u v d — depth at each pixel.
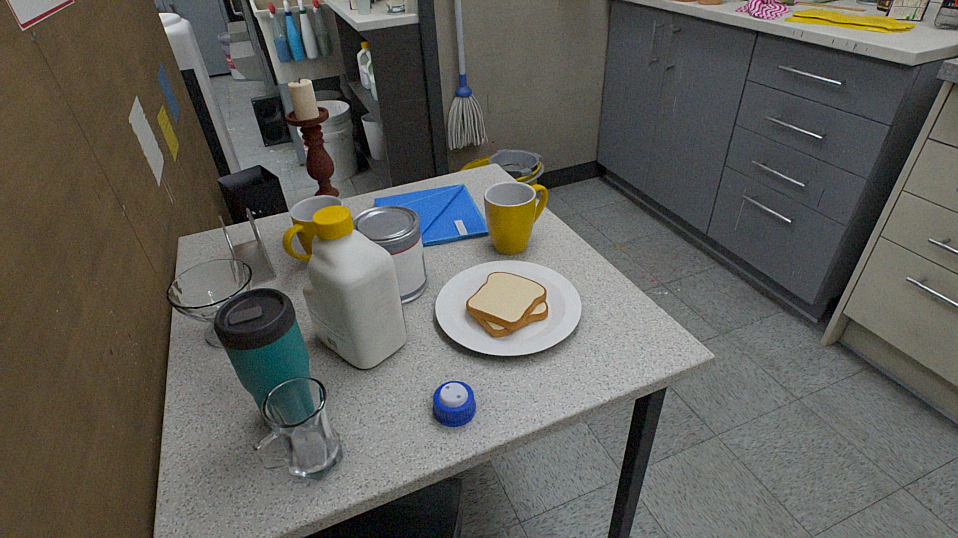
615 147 2.476
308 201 0.900
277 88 3.233
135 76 1.158
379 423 0.637
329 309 0.669
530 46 2.213
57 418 0.490
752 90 1.694
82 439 0.523
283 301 0.562
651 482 1.339
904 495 1.277
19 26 0.646
